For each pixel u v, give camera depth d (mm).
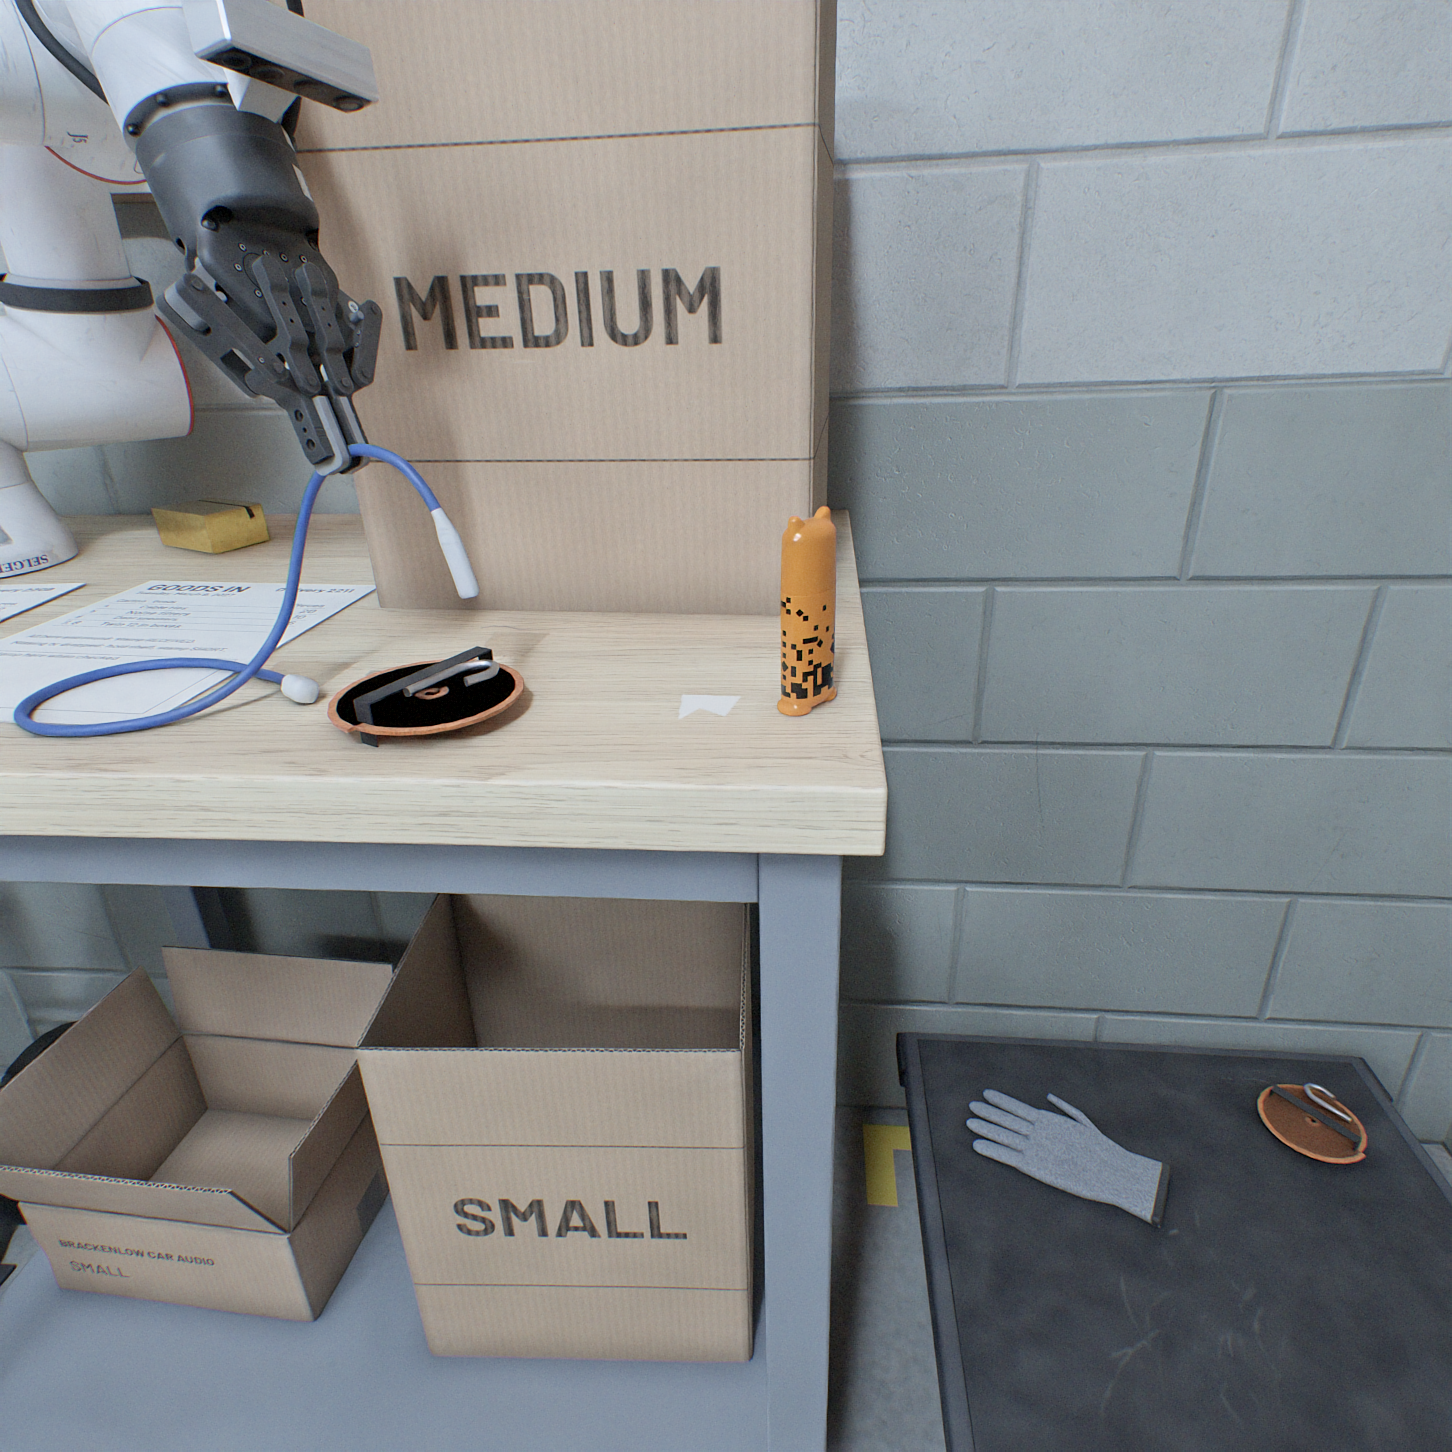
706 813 464
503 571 706
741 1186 816
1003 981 1267
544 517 683
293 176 489
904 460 989
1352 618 1016
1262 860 1151
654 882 516
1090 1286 940
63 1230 966
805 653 511
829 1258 626
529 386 644
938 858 1194
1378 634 1020
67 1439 885
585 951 1015
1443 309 887
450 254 615
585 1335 912
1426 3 796
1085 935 1223
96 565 879
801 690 520
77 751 514
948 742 1124
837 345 947
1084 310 913
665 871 512
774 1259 631
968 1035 1254
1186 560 1006
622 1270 871
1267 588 1010
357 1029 1120
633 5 545
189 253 474
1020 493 992
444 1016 972
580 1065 762
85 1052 1043
